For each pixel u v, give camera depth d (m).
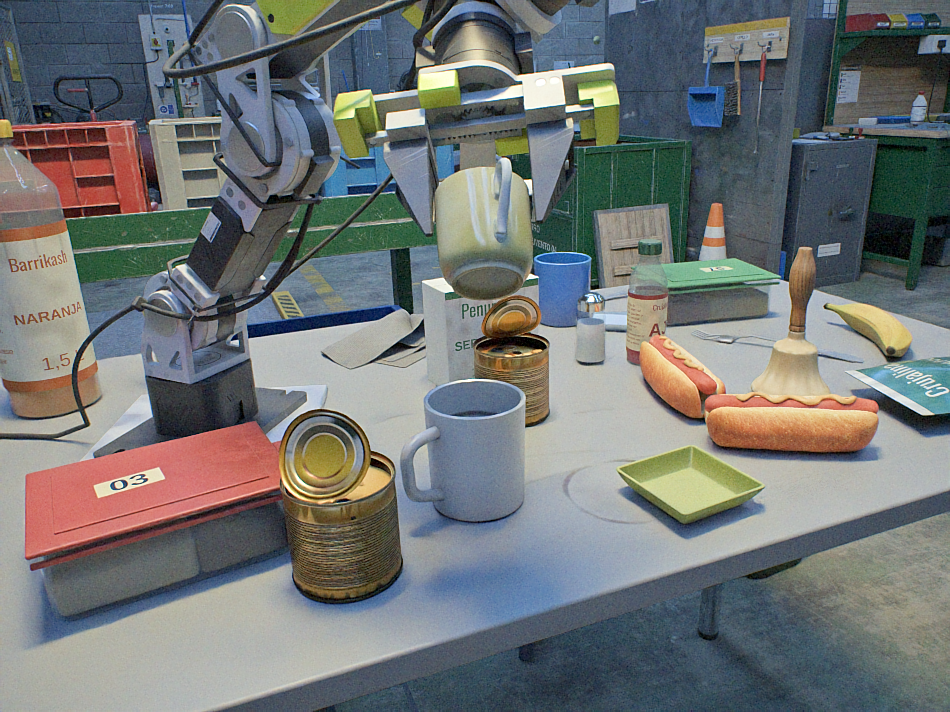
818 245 3.910
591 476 0.660
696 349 0.962
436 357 0.857
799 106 4.157
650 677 1.421
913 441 0.703
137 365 0.972
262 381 0.903
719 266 1.113
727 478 0.625
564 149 0.413
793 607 1.596
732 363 0.910
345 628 0.483
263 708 0.435
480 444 0.568
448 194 0.408
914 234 3.812
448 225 0.401
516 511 0.609
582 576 0.526
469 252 0.390
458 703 1.376
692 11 3.704
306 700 0.445
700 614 1.509
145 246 1.458
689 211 3.968
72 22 7.670
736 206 3.625
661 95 4.038
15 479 0.688
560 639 1.526
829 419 0.665
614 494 0.630
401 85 8.894
